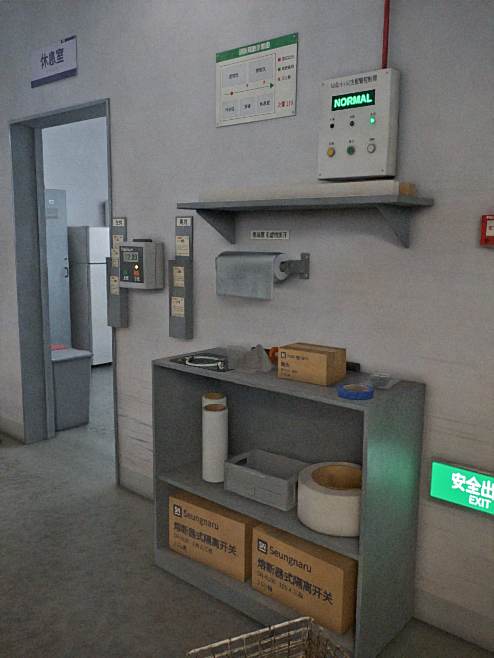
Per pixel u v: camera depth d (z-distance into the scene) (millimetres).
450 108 1874
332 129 2078
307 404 2356
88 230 5866
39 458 3650
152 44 2717
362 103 1992
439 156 1913
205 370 2185
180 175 2693
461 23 1823
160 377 2383
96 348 6081
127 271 2820
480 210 1848
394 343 2091
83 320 6093
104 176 6667
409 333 2050
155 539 2468
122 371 3140
